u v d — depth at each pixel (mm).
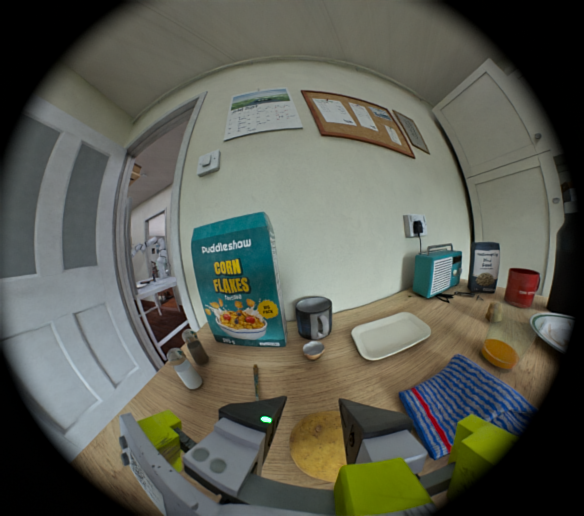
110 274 348
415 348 122
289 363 200
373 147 337
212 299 257
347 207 359
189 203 362
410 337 150
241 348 252
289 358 215
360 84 285
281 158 350
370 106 302
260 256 241
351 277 373
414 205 350
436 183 333
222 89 307
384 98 290
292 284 376
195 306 386
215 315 260
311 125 336
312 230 365
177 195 346
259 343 257
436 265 215
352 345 212
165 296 2511
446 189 330
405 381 77
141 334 496
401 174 342
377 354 155
